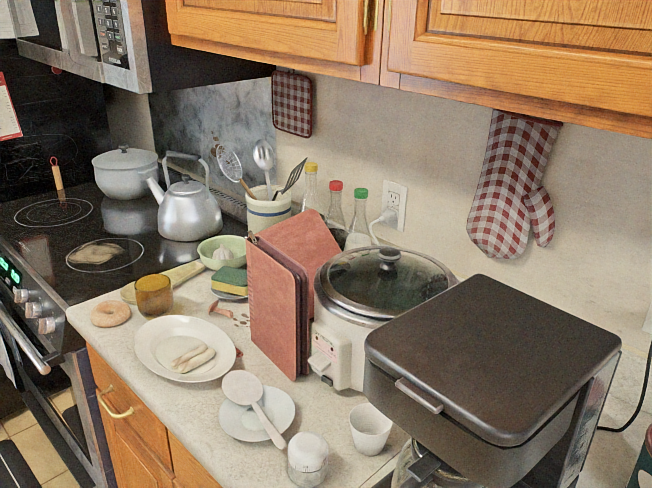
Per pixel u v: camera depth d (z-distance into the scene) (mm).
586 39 573
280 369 1047
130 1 1098
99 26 1209
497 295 697
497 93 676
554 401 528
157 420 1036
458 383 546
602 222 934
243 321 1191
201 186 1552
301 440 815
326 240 1234
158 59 1181
